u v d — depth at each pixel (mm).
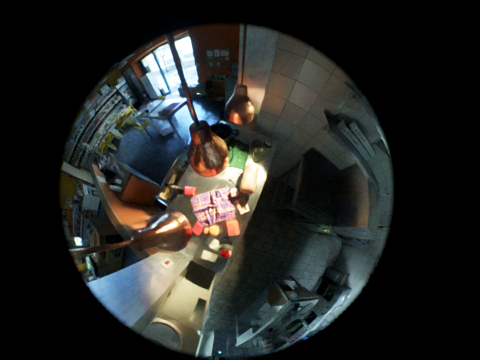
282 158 1208
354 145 293
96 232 752
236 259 1513
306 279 1272
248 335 440
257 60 250
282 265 1432
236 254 1536
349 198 498
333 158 660
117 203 790
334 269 1052
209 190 785
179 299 475
